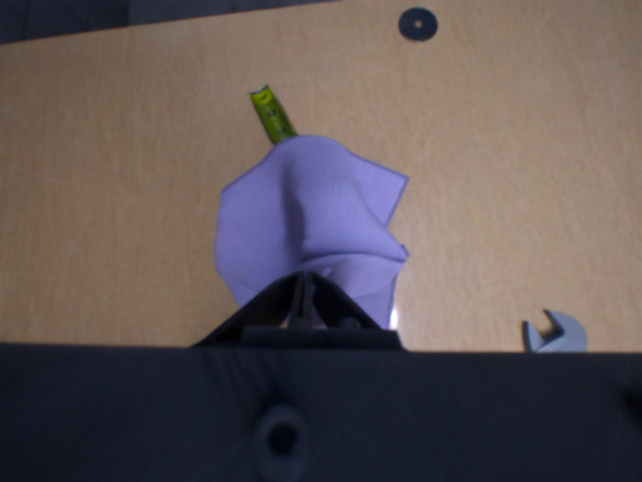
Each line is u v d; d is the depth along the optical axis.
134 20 1.201
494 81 0.269
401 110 0.268
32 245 0.261
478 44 0.275
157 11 1.203
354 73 0.275
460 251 0.246
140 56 0.287
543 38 0.274
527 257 0.243
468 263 0.244
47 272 0.257
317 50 0.281
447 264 0.245
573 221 0.246
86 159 0.272
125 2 1.188
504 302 0.238
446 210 0.252
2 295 0.255
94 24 0.999
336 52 0.279
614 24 0.273
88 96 0.283
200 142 0.270
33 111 0.283
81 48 0.292
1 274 0.258
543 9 0.278
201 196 0.262
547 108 0.263
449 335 0.236
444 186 0.255
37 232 0.263
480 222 0.249
